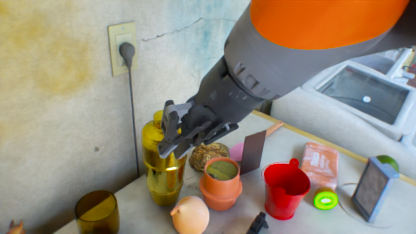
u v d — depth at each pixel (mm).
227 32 1043
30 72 568
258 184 760
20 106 576
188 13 853
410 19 307
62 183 720
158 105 894
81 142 721
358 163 866
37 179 662
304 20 261
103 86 712
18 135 594
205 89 357
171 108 358
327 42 269
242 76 316
